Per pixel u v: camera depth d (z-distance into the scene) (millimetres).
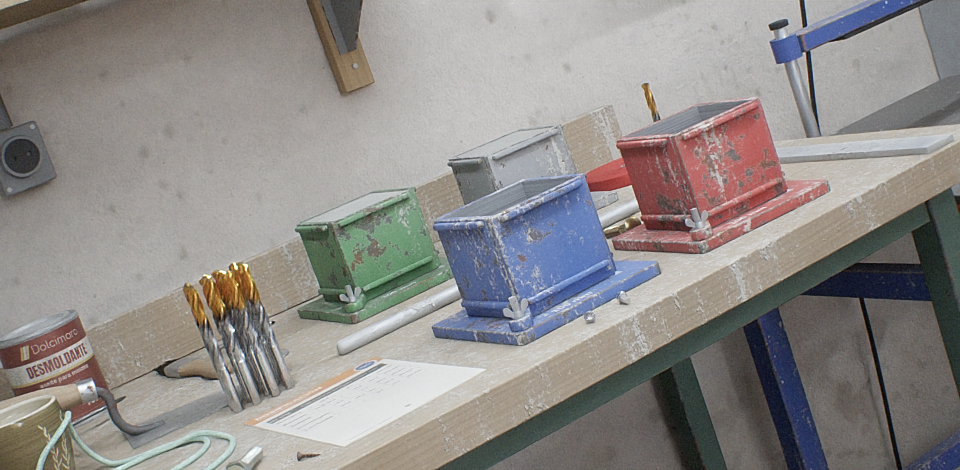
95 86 1692
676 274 1275
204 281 1339
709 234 1316
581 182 1278
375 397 1220
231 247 1772
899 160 1403
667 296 1217
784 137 2214
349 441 1117
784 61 1740
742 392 2164
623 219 1594
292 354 1506
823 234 1304
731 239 1324
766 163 1375
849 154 1485
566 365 1165
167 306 1690
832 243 1310
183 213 1743
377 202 1595
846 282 1840
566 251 1275
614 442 2048
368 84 1840
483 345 1268
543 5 2002
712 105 1443
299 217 1817
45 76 1663
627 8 2072
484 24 1955
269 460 1146
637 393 2069
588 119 1988
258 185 1791
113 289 1698
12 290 1640
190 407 1415
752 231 1332
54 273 1664
